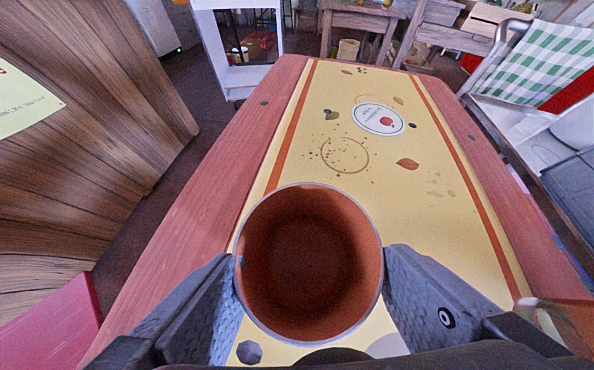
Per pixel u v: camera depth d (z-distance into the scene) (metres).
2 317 0.450
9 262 0.445
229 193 0.177
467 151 0.245
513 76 0.370
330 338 0.056
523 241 0.162
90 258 0.670
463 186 0.202
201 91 1.732
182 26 2.306
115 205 0.769
